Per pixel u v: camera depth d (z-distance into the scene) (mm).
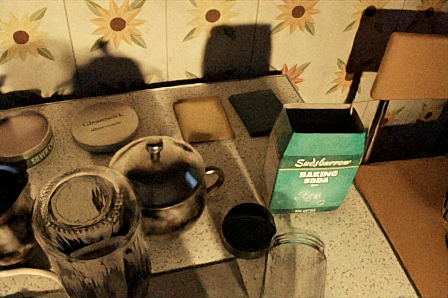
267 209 396
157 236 358
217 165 476
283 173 379
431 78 566
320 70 661
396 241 558
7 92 529
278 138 374
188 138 500
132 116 512
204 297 356
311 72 659
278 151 372
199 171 360
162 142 335
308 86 682
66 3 463
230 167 475
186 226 363
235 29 561
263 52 604
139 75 575
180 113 529
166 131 512
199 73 602
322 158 368
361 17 599
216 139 503
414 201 614
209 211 428
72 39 502
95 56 531
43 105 536
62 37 495
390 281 377
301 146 355
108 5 482
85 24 492
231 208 400
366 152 660
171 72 587
